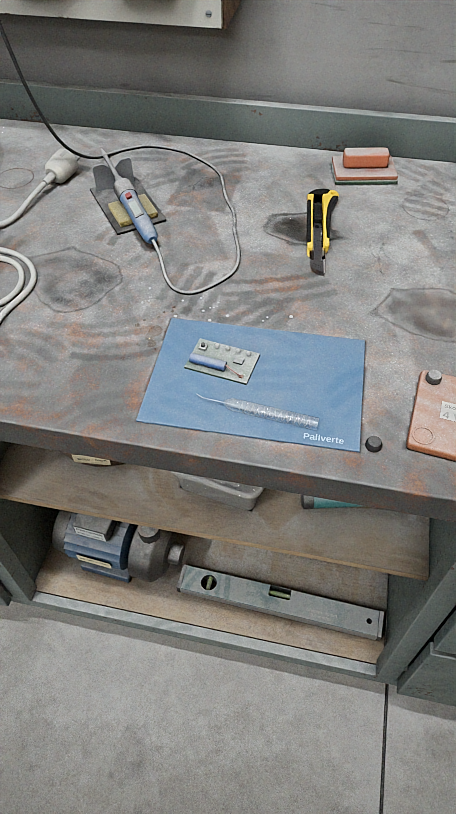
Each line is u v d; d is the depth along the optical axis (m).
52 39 0.905
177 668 1.259
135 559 1.104
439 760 1.148
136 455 0.589
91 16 0.764
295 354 0.641
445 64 0.818
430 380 0.598
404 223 0.792
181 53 0.881
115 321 0.681
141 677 1.249
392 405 0.600
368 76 0.851
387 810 1.099
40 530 1.188
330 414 0.590
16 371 0.635
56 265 0.746
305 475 0.552
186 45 0.871
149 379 0.625
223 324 0.672
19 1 0.768
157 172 0.879
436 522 0.867
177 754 1.160
